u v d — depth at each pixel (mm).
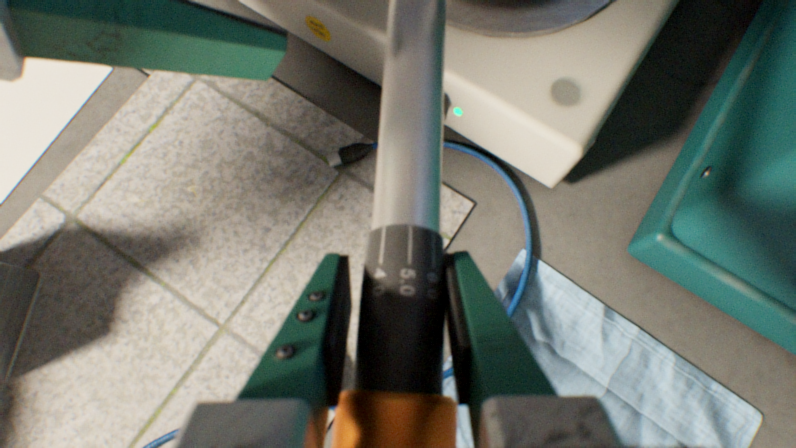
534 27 254
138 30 92
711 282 250
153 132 304
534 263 286
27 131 304
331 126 306
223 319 274
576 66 253
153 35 94
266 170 298
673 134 310
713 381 270
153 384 265
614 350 273
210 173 297
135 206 291
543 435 63
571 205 296
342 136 304
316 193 294
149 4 93
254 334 272
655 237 248
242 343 271
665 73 321
